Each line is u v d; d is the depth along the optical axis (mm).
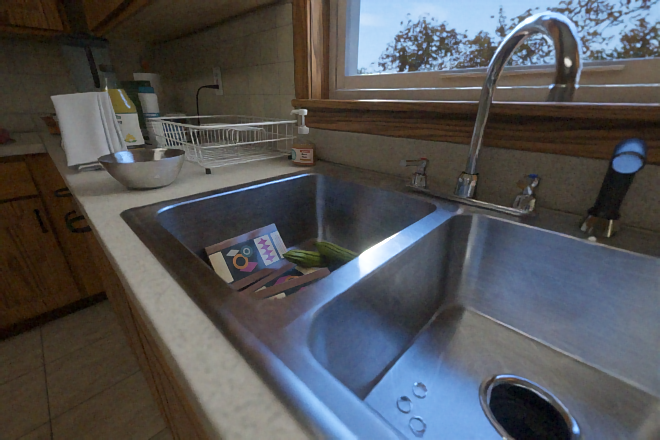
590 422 358
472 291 539
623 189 397
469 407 375
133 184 596
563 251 427
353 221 715
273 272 660
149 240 394
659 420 361
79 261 1439
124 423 1025
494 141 565
